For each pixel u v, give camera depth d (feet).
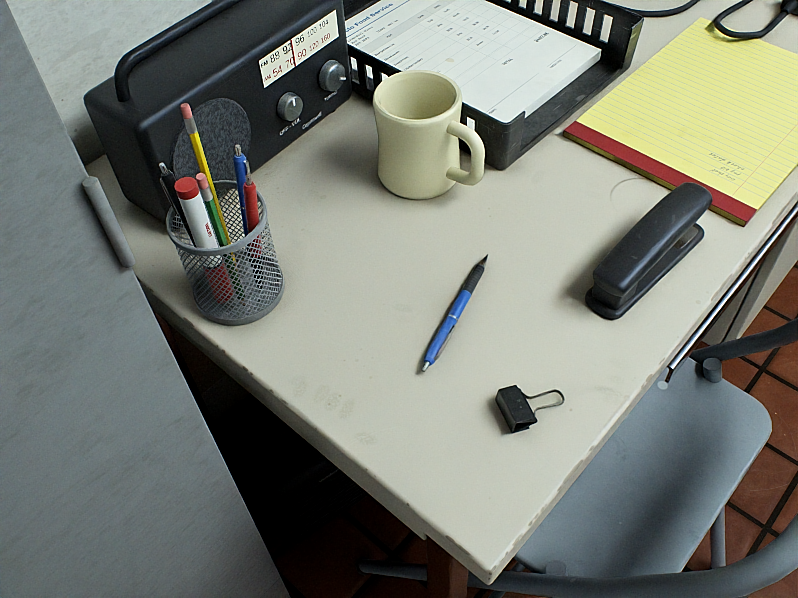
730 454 2.858
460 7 3.090
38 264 1.207
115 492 1.676
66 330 1.324
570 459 1.854
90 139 2.647
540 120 2.675
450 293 2.204
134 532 1.815
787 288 5.260
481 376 2.018
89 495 1.610
